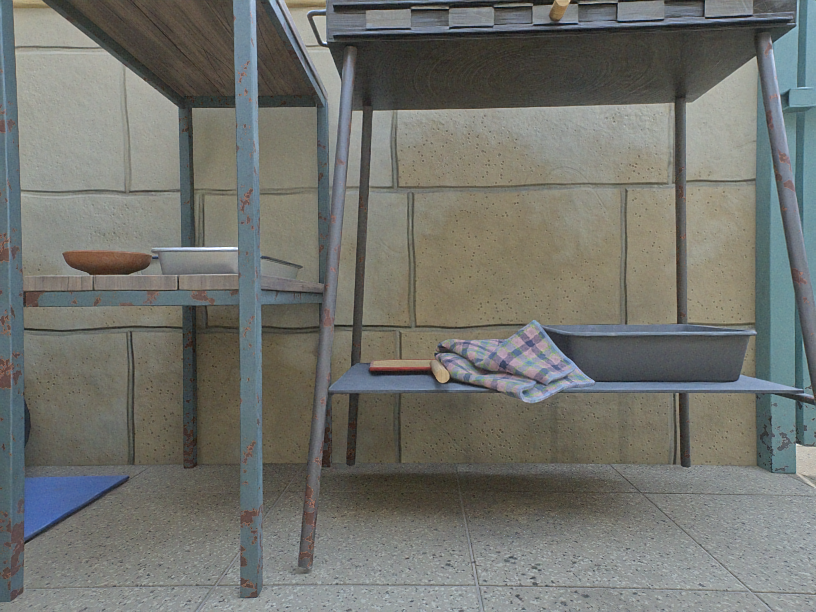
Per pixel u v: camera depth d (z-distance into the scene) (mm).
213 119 1096
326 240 1062
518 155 1079
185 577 656
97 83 1101
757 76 1065
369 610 581
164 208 1100
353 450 1049
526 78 846
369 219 1089
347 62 731
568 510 846
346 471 1043
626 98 938
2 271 611
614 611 578
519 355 726
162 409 1105
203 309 1100
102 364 1107
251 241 603
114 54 837
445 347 851
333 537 756
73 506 863
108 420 1108
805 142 1020
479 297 1085
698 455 1076
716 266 1071
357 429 1094
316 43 1088
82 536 778
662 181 1072
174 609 590
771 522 807
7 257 610
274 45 843
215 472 1048
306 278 1094
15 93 624
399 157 1086
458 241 1084
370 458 1094
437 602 594
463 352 793
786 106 1018
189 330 1071
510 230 1081
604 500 887
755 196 1068
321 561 688
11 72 620
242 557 607
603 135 1074
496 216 1082
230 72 942
